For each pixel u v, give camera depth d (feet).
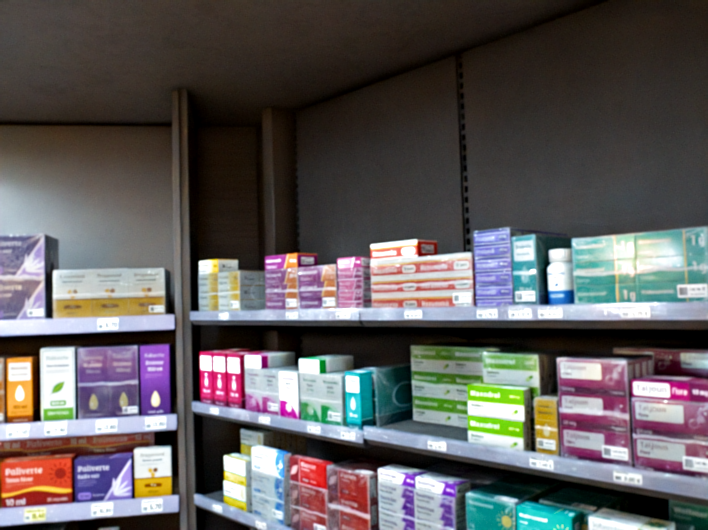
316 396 4.387
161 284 5.489
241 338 6.847
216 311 5.269
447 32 4.633
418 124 5.240
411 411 4.421
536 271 3.219
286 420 4.561
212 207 6.868
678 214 3.803
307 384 4.455
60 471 5.256
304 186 6.251
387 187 5.475
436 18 4.392
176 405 6.007
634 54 3.997
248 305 5.090
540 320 3.133
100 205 6.570
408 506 3.788
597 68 4.168
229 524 6.719
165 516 6.516
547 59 4.423
